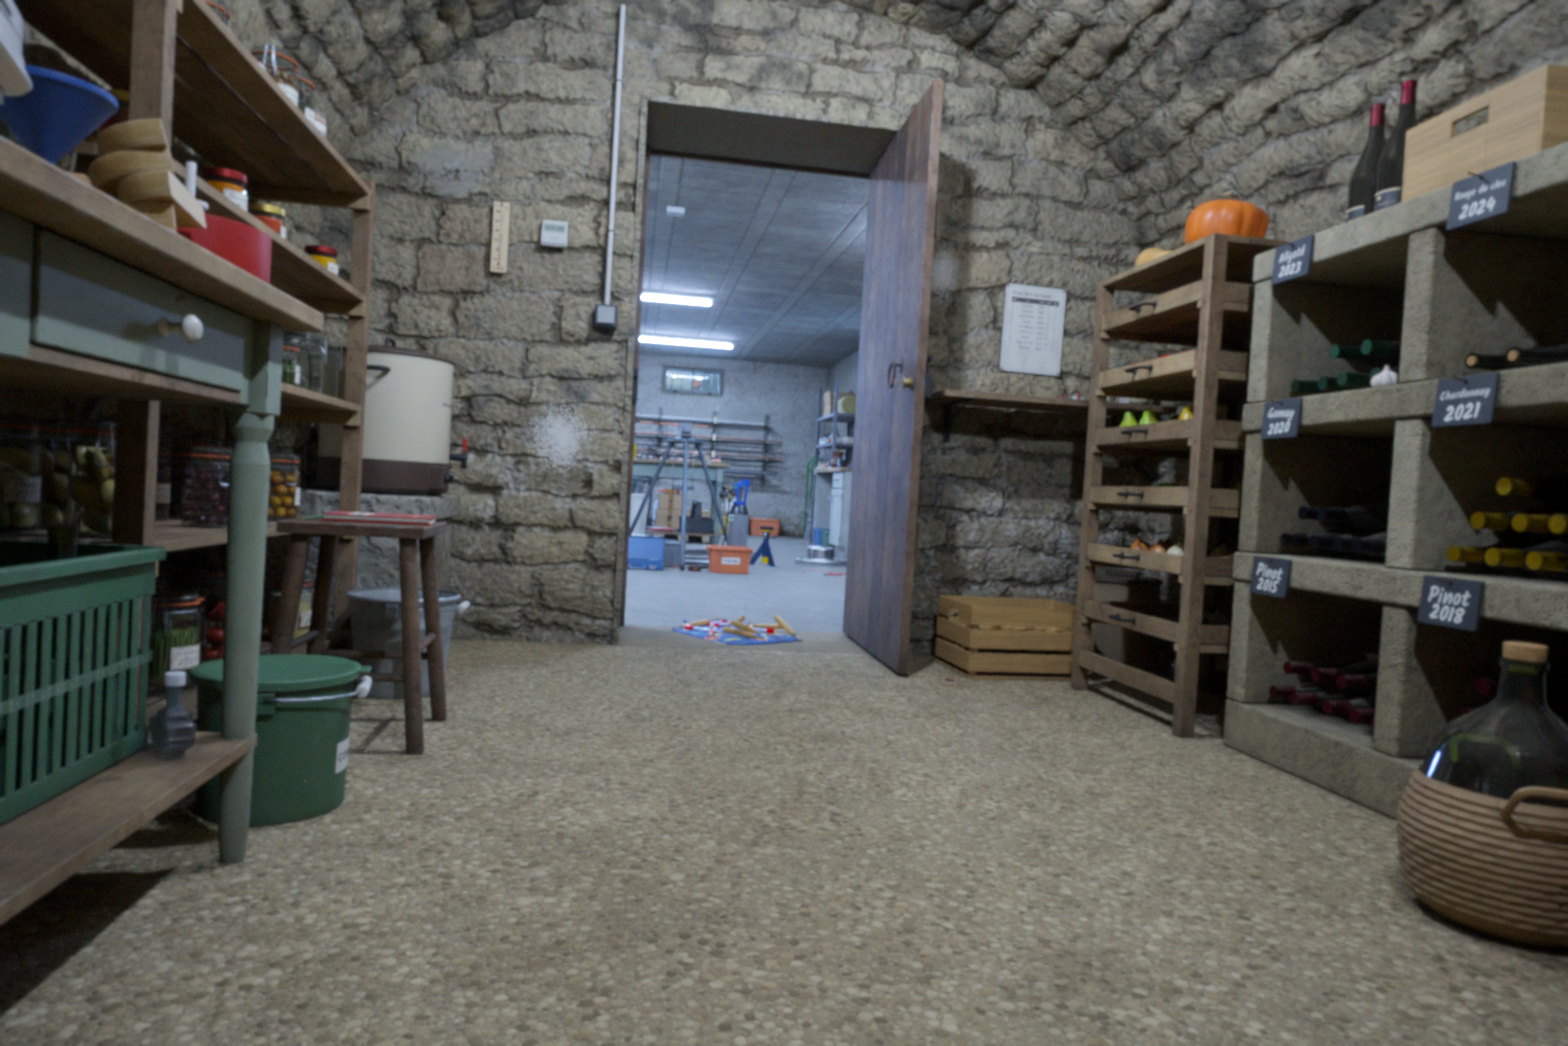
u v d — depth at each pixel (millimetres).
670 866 1485
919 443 3160
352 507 2629
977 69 3647
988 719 2633
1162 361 2732
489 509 3405
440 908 1296
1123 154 3550
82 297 935
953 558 3692
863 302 4020
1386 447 2469
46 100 927
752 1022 1062
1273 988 1209
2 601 997
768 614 4624
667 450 7189
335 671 1650
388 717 2282
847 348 11455
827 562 7988
